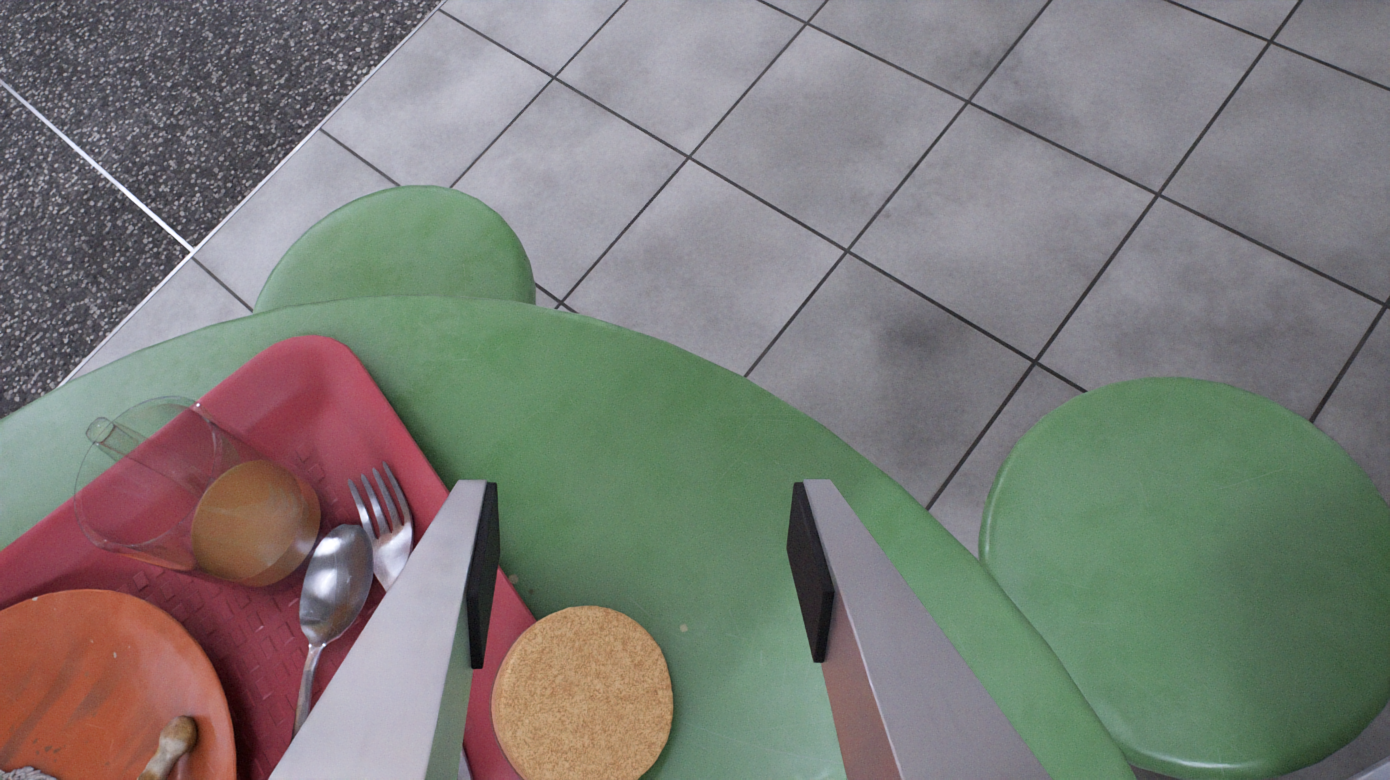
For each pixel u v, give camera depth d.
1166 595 0.733
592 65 1.652
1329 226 1.288
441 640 0.151
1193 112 1.395
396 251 1.004
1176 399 0.787
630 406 0.542
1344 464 0.742
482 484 0.191
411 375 0.578
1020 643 0.454
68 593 0.528
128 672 0.519
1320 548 0.724
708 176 1.514
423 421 0.564
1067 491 0.776
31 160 1.827
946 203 1.413
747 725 0.462
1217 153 1.362
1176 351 1.261
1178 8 1.470
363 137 1.687
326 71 1.770
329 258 1.017
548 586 0.509
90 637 0.525
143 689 0.515
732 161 1.516
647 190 1.525
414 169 1.636
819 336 1.367
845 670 0.163
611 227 1.510
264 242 1.635
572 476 0.531
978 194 1.409
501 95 1.664
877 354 1.340
